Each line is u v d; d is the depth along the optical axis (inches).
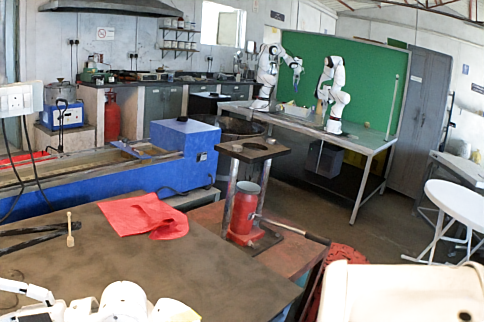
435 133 110.07
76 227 41.79
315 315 63.19
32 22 143.84
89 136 159.95
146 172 62.81
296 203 124.59
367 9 270.07
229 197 48.25
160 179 65.57
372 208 122.57
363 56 127.62
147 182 63.86
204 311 29.78
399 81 115.98
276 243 53.31
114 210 47.04
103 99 157.27
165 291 32.31
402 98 116.98
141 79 170.90
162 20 185.40
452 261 83.65
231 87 206.03
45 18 146.96
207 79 199.38
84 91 164.13
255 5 224.87
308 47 150.77
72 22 155.74
